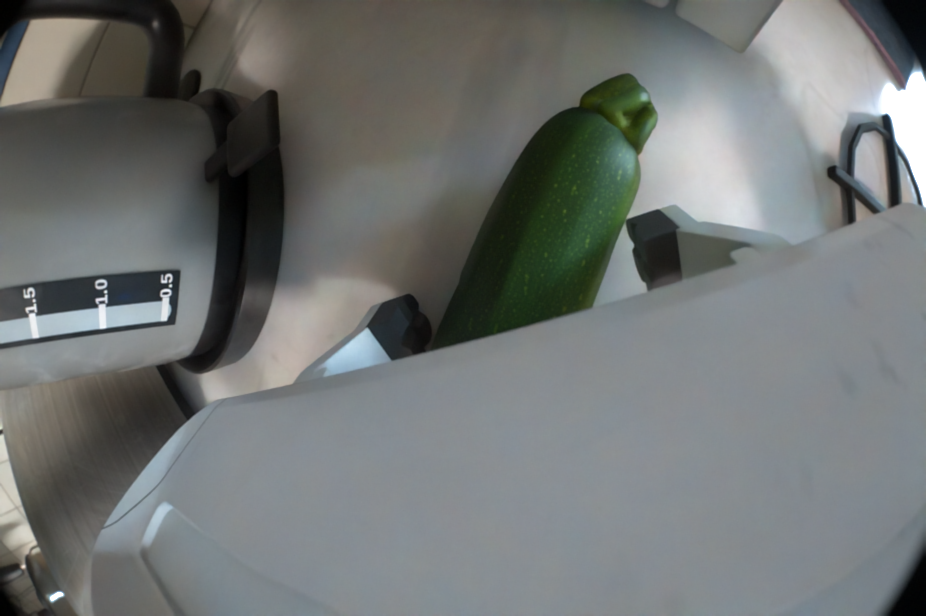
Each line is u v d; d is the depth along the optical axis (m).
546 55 0.092
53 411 0.096
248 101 0.130
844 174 0.050
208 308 0.125
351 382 0.051
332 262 0.135
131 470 0.126
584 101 0.072
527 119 0.100
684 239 0.056
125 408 0.153
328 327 0.141
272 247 0.136
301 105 0.129
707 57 0.070
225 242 0.120
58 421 0.096
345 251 0.132
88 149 0.053
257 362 0.165
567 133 0.067
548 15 0.088
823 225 0.064
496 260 0.076
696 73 0.074
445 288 0.120
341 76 0.120
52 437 0.084
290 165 0.136
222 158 0.099
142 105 0.077
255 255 0.128
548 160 0.069
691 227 0.055
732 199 0.080
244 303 0.132
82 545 0.059
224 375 0.181
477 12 0.096
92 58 0.082
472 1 0.095
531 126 0.100
